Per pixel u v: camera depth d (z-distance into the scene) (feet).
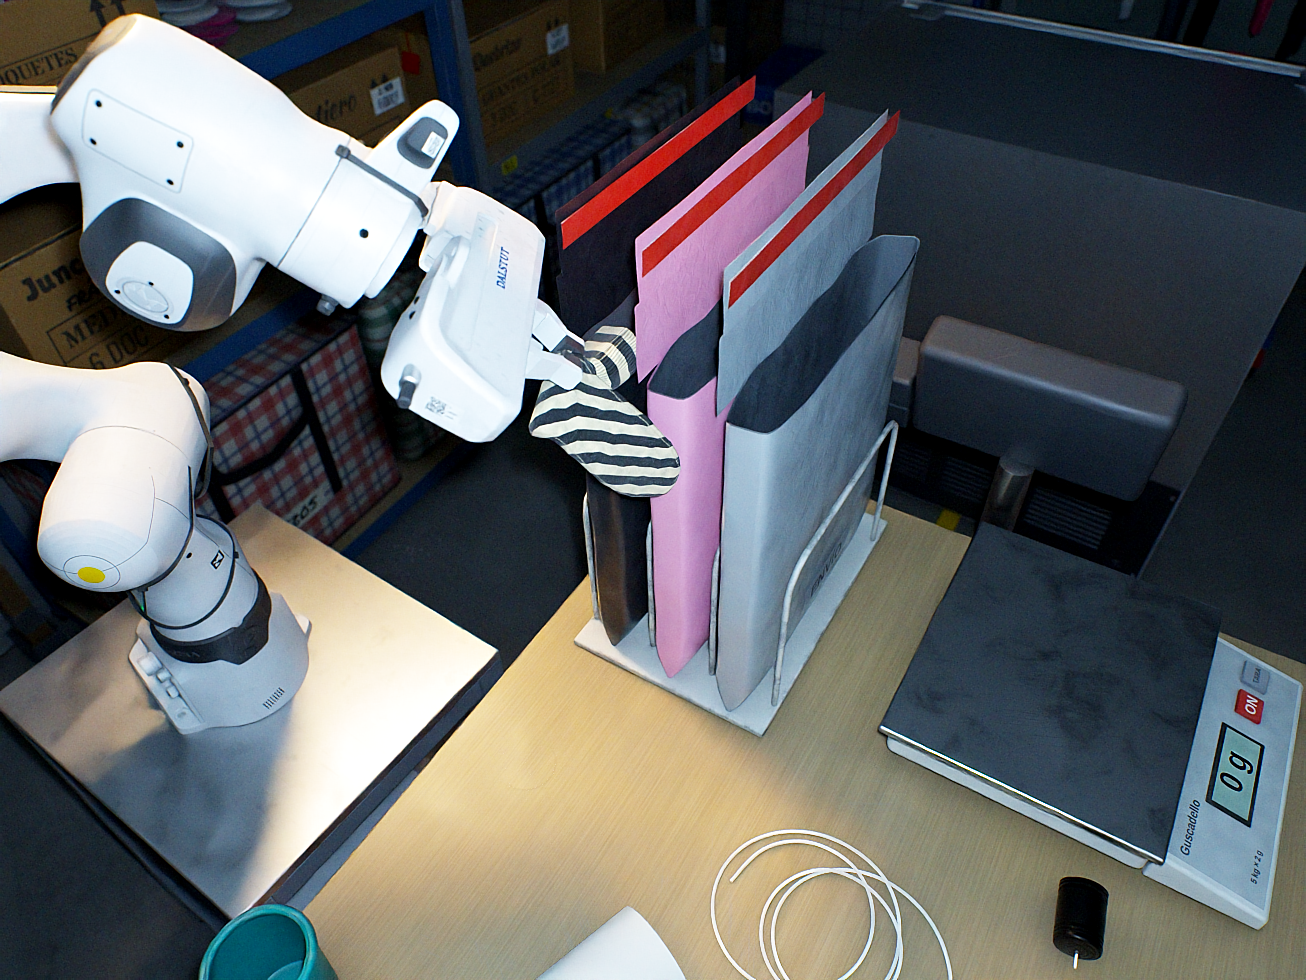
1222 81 5.684
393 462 6.990
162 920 5.099
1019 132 5.259
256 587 3.382
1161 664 2.758
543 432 2.120
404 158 1.785
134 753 3.457
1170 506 5.953
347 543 6.708
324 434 6.242
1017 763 2.545
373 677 3.668
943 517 7.063
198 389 3.114
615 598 2.888
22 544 6.100
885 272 2.744
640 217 2.400
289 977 2.385
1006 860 2.571
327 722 3.531
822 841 2.621
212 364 5.153
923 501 7.192
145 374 2.980
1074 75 5.797
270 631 3.473
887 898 2.506
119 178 1.671
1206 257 4.939
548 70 6.986
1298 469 7.344
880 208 5.825
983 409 3.246
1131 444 3.008
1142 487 3.184
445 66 5.850
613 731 2.880
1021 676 2.740
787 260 2.170
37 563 6.238
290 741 3.478
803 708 2.921
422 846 2.637
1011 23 6.462
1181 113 5.384
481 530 7.084
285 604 3.644
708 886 2.540
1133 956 2.390
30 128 2.027
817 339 2.573
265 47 4.748
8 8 3.823
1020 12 9.217
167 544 2.754
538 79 6.931
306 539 4.193
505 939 2.455
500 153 6.699
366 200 1.737
